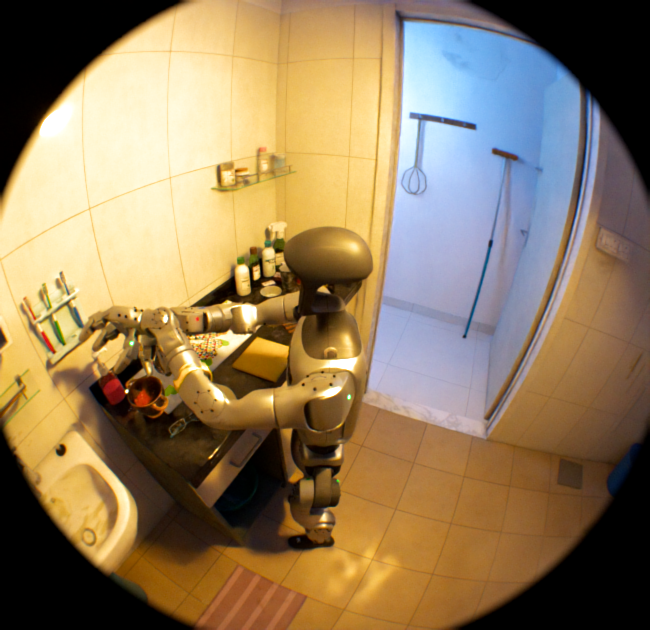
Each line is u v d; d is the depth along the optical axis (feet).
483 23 1.966
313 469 2.514
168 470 2.207
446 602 2.585
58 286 1.872
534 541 3.130
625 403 3.331
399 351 7.384
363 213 4.157
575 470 4.093
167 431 2.303
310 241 1.493
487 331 7.975
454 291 7.924
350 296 4.354
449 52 4.671
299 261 1.479
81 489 1.870
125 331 1.782
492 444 5.072
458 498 4.206
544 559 2.735
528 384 4.195
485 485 4.341
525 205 5.916
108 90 1.564
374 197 3.924
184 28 1.808
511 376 4.836
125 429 2.262
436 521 3.891
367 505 4.236
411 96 5.765
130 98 1.826
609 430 3.708
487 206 6.410
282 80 3.495
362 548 3.586
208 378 1.704
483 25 2.028
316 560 3.408
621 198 2.252
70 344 1.979
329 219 4.426
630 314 2.810
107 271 2.363
